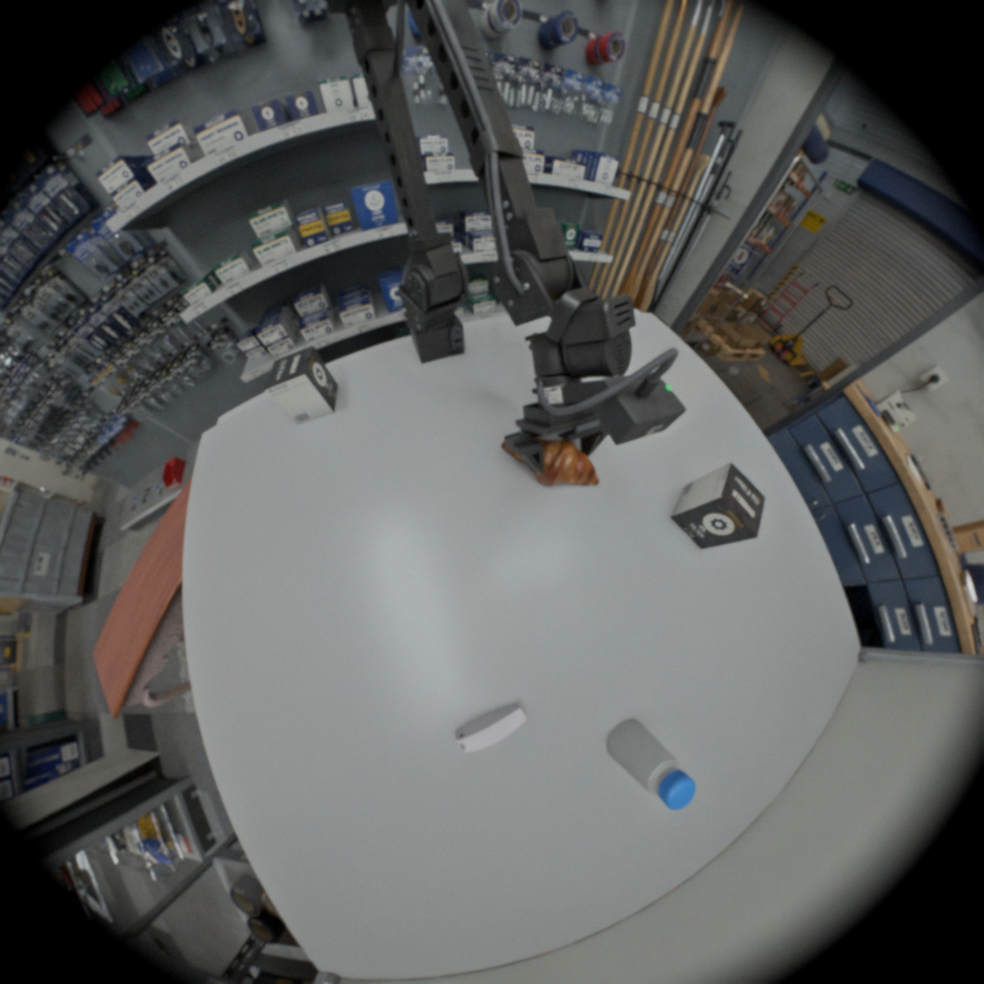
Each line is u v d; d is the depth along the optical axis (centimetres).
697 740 19.1
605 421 16.5
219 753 16.9
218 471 34.4
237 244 47.6
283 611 26.2
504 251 15.1
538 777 19.2
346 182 47.0
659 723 20.8
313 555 29.3
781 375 180.4
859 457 39.2
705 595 26.9
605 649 25.2
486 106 7.0
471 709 22.8
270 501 32.1
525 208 12.5
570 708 22.6
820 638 21.5
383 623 26.5
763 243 151.3
